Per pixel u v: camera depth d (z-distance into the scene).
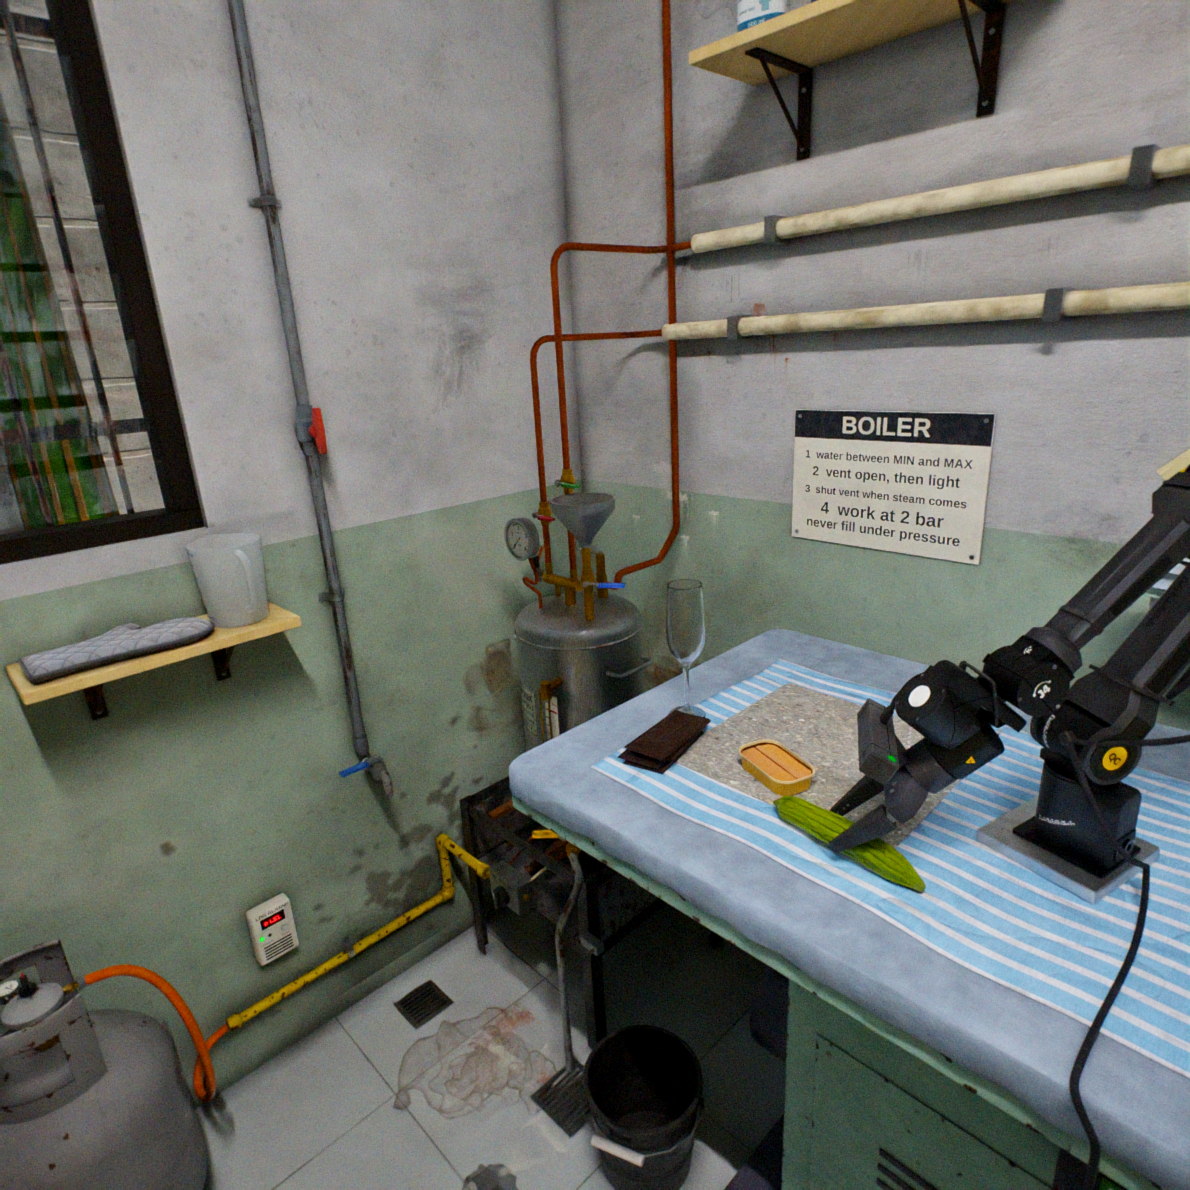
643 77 1.492
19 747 1.188
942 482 1.270
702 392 1.583
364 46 1.352
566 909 1.376
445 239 1.534
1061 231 1.066
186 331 1.241
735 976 1.757
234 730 1.422
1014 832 0.835
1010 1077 0.606
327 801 1.589
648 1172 1.264
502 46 1.541
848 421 1.363
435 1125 1.454
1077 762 0.742
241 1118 1.489
